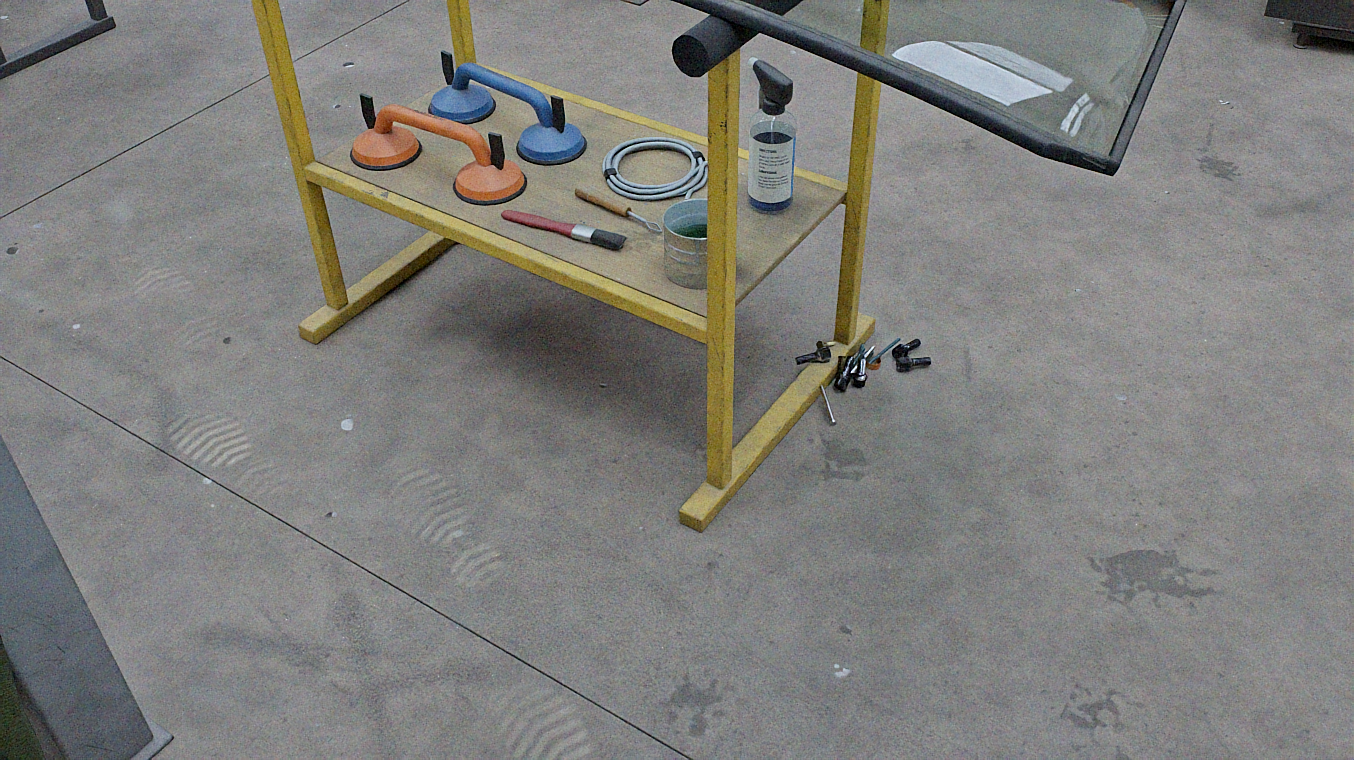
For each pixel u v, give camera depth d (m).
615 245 1.820
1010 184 2.544
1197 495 1.888
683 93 2.850
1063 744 1.571
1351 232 2.399
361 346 2.184
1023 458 1.953
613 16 3.156
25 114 2.822
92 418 2.054
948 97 1.299
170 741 1.592
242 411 2.061
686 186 1.934
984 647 1.684
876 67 1.317
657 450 1.978
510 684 1.650
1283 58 2.934
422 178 1.988
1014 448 1.969
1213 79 2.863
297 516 1.883
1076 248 2.373
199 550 1.835
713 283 1.628
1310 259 2.335
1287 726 1.586
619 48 3.023
